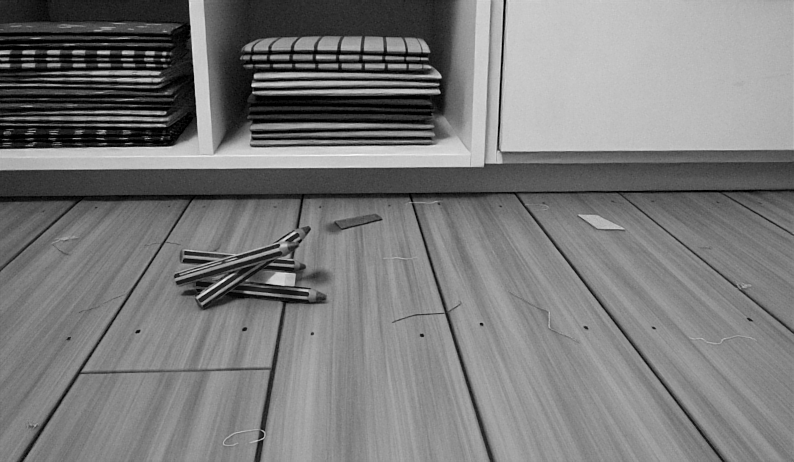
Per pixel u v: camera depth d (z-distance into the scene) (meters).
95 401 0.596
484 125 1.082
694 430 0.567
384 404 0.595
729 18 1.063
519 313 0.758
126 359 0.660
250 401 0.598
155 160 1.065
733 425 0.572
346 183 1.154
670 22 1.059
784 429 0.568
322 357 0.667
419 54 1.120
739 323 0.740
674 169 1.182
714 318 0.750
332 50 1.094
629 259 0.903
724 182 1.194
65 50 1.068
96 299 0.781
